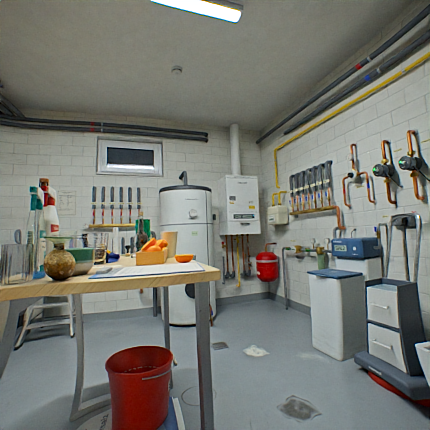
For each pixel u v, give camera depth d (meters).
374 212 2.083
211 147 3.648
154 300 3.073
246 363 1.844
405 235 1.754
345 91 2.253
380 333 1.549
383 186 2.000
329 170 2.569
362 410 1.291
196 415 1.280
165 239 1.299
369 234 2.130
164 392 1.019
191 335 2.441
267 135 3.473
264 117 3.506
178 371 1.754
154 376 0.964
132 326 2.727
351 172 2.179
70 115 3.045
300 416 1.241
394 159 1.901
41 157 2.885
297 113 2.859
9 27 1.918
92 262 0.790
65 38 1.924
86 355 1.997
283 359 1.870
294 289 3.130
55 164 2.932
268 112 3.365
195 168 3.529
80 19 1.770
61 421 1.364
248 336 2.361
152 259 0.992
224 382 1.594
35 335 2.477
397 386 1.374
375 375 1.493
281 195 3.387
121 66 2.287
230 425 1.203
